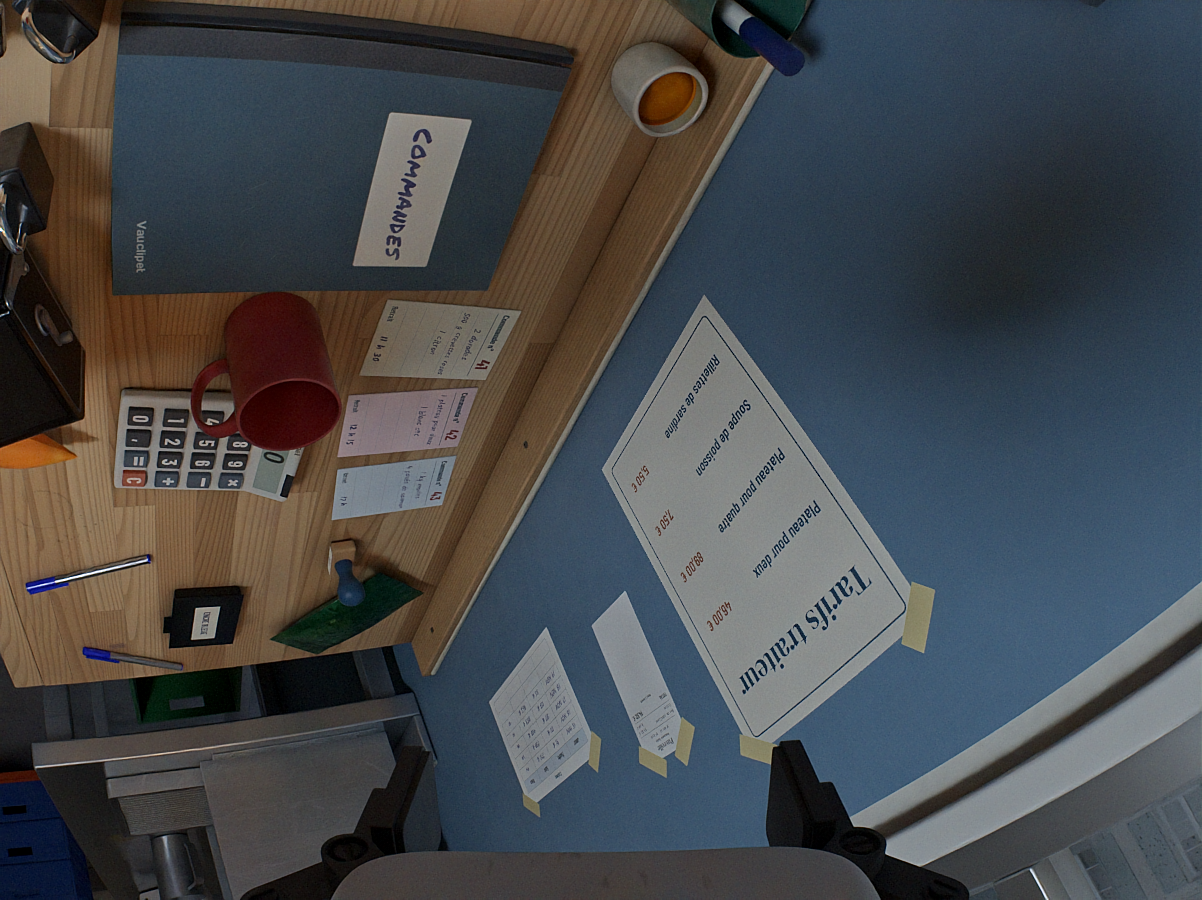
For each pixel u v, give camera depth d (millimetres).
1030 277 400
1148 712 320
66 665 886
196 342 616
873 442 500
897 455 484
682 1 488
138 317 572
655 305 687
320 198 540
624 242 690
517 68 523
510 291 719
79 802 1040
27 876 2264
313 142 504
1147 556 346
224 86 446
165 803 1081
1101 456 369
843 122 504
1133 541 353
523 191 609
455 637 1085
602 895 126
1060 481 390
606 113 608
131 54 403
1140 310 347
